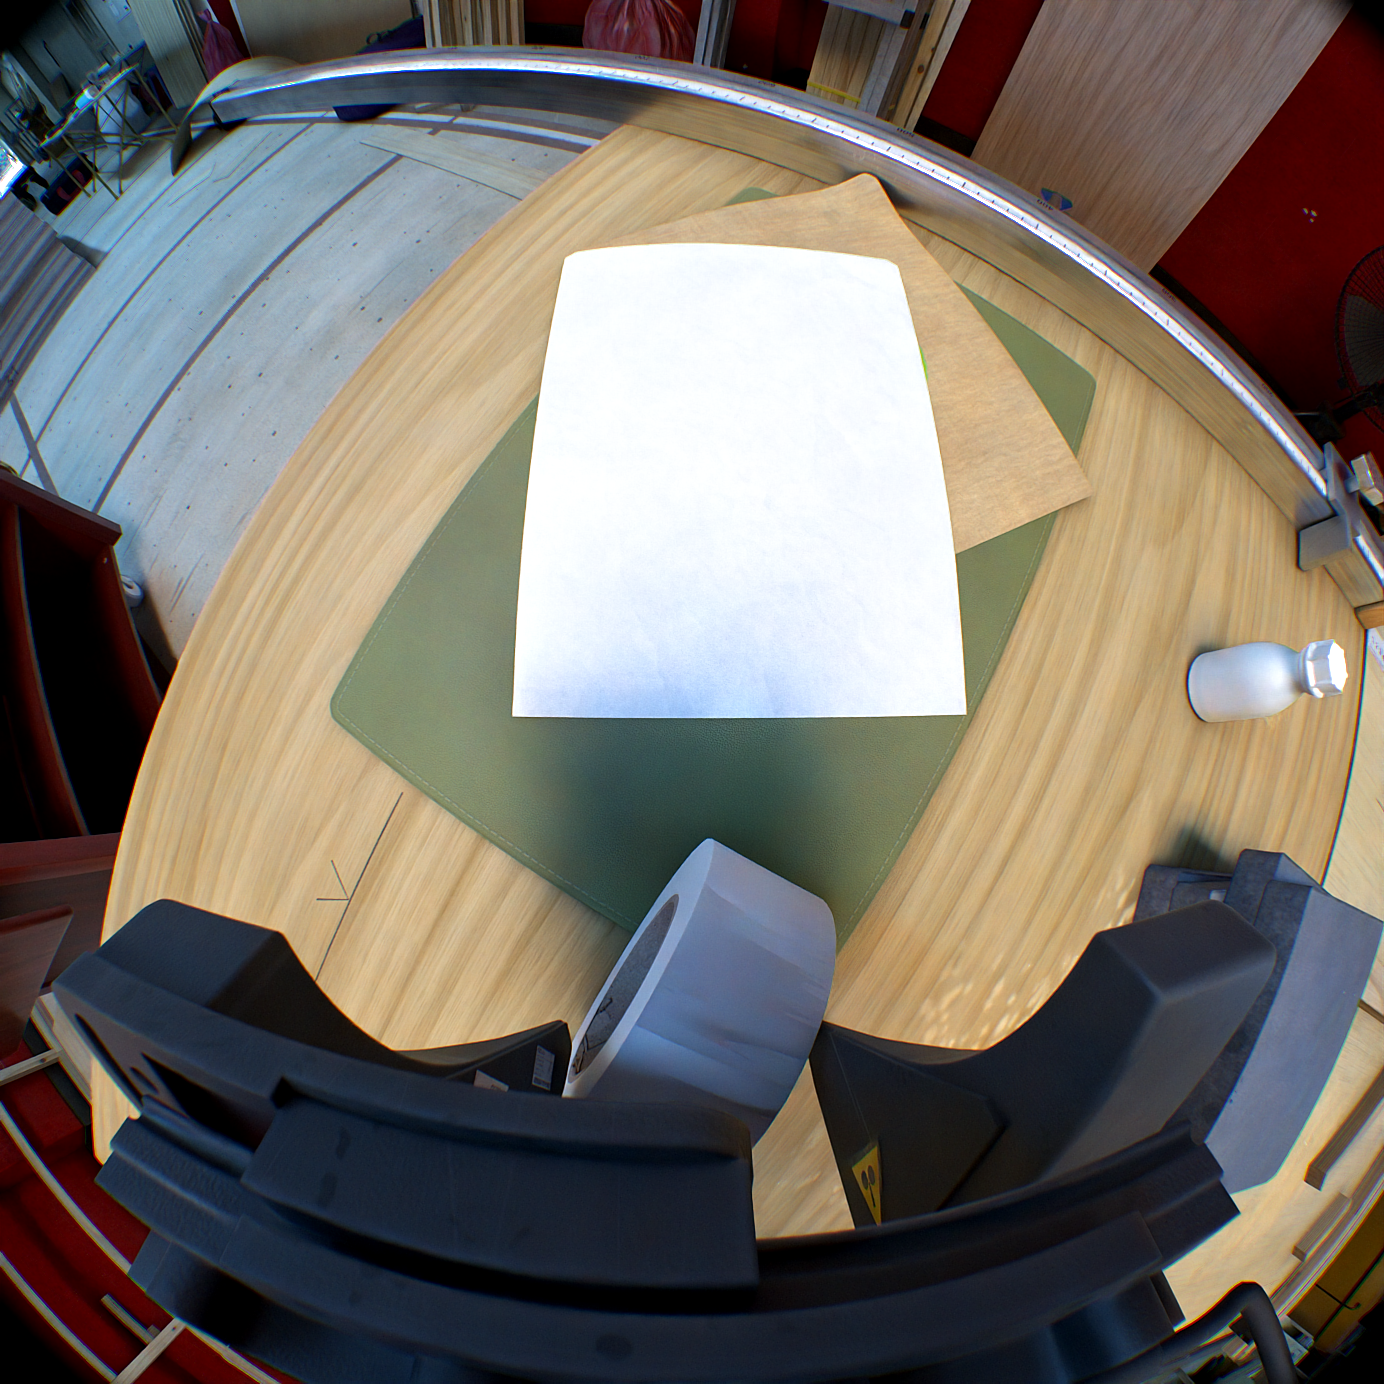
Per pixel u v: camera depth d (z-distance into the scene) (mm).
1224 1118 110
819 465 232
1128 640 235
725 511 228
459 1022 204
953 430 239
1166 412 256
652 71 242
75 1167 490
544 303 248
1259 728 232
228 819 211
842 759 220
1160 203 772
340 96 272
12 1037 276
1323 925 120
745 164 268
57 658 768
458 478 234
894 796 218
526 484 230
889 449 235
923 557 228
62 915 330
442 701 218
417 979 206
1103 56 516
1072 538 240
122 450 987
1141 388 257
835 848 215
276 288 1055
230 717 217
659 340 238
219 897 205
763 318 242
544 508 227
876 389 239
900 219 256
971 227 245
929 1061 68
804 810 217
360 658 219
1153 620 237
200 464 982
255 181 1142
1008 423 241
